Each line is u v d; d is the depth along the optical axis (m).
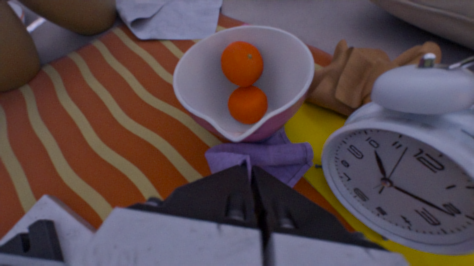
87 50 0.365
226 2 0.413
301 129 0.239
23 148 0.264
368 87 0.199
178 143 0.246
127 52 0.352
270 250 0.052
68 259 0.178
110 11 0.373
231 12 0.392
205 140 0.245
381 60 0.198
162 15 0.391
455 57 0.280
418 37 0.307
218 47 0.221
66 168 0.242
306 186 0.206
